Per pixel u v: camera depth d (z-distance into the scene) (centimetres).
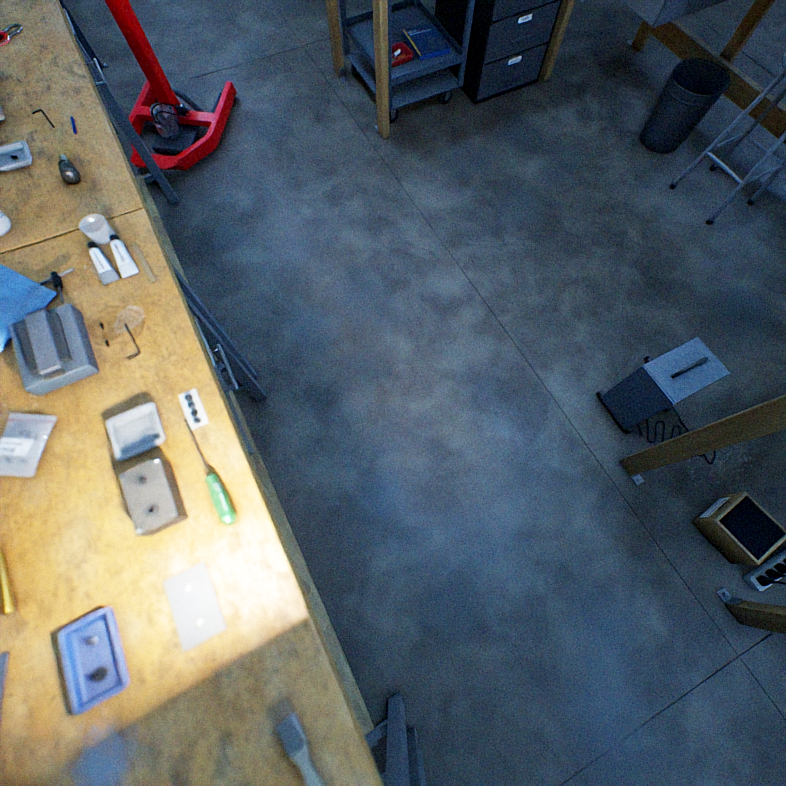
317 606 121.3
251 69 237.0
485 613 137.3
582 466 155.8
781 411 92.8
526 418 162.5
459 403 164.4
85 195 83.5
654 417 163.4
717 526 138.6
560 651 133.6
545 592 139.9
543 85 235.6
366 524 147.2
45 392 67.5
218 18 253.2
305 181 206.6
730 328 178.7
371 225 196.9
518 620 136.7
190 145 209.7
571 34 252.5
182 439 65.4
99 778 50.1
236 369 136.0
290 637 55.7
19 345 67.7
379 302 181.1
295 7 258.6
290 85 232.7
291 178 207.2
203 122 209.8
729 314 181.3
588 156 215.6
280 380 167.0
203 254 189.4
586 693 129.7
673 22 222.1
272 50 243.4
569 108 228.8
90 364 67.4
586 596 139.6
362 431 159.7
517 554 144.2
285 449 156.7
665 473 155.3
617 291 185.0
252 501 62.1
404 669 131.2
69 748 51.2
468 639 134.5
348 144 216.6
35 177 84.9
